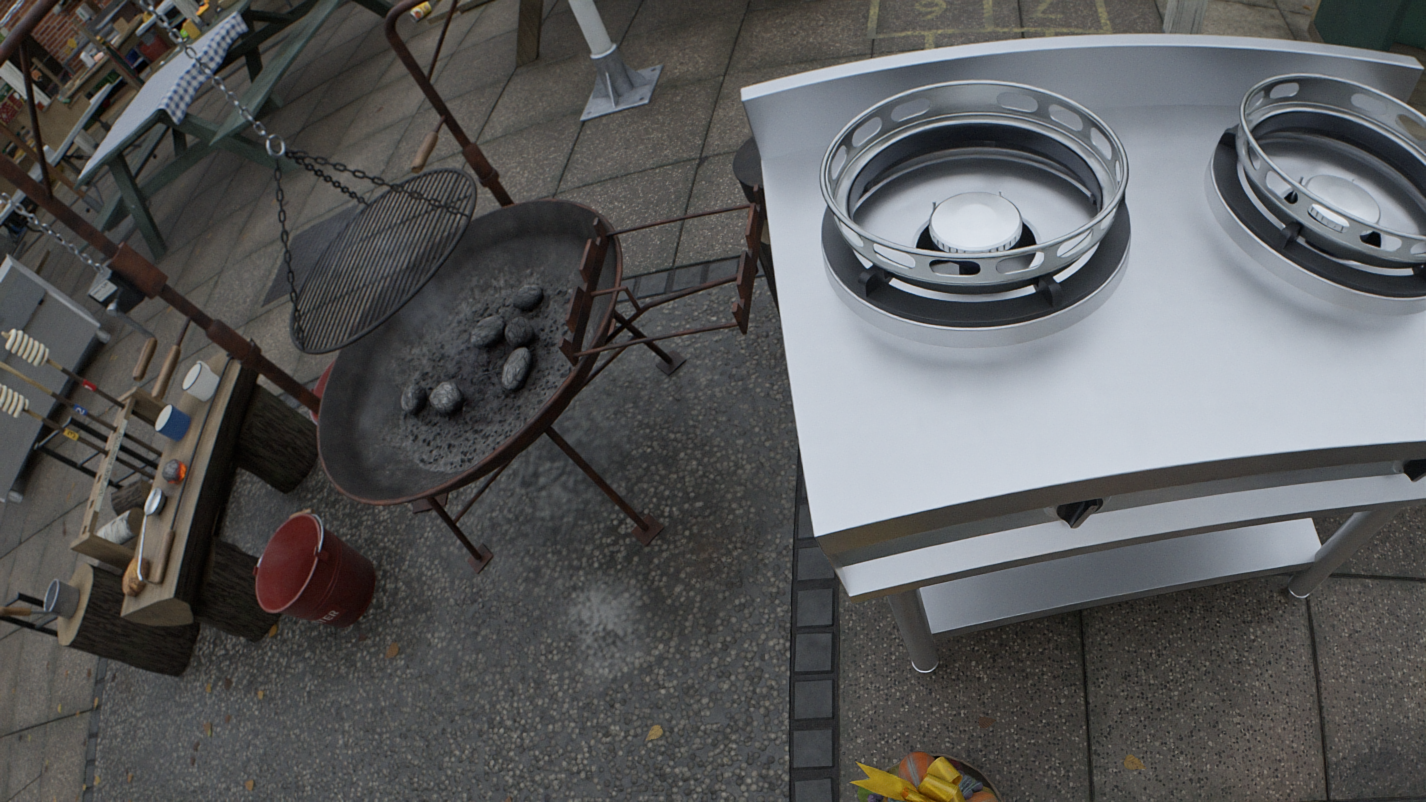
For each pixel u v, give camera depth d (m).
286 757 1.499
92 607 1.116
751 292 1.048
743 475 1.559
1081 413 0.673
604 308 1.156
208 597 1.275
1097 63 0.649
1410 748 1.505
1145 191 0.705
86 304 1.752
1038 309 0.647
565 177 1.674
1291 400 0.677
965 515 0.690
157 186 1.397
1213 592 1.534
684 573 1.537
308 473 1.576
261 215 1.728
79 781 1.490
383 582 1.542
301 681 1.518
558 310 1.197
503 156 1.696
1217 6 1.769
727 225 1.638
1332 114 0.651
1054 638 1.523
